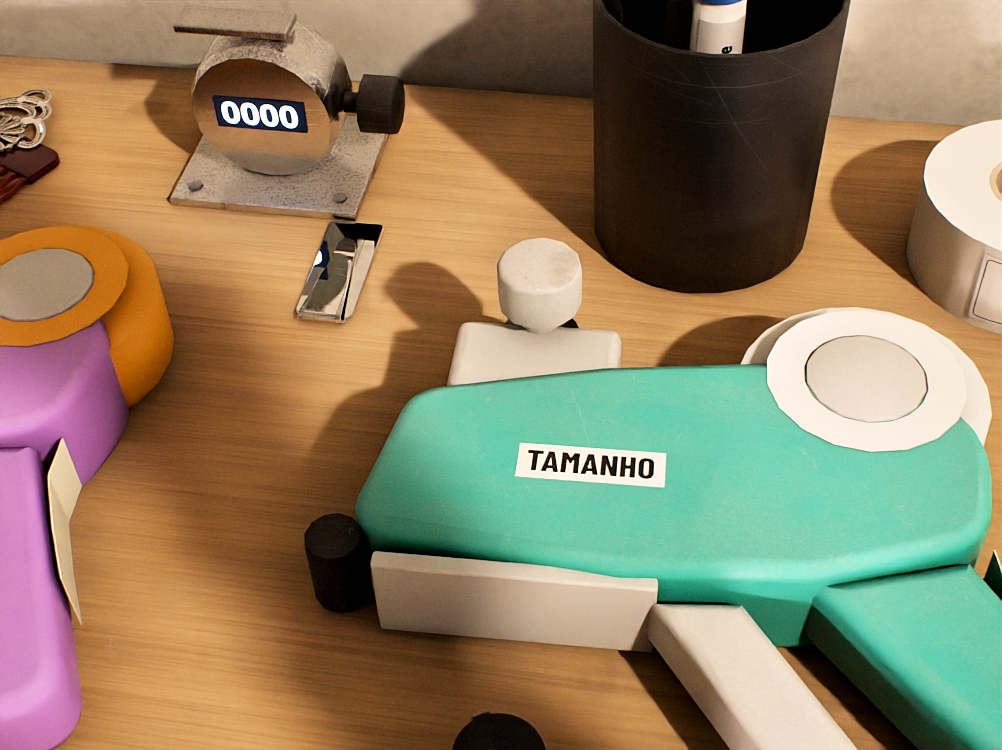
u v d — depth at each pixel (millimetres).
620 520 369
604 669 382
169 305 490
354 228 512
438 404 400
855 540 361
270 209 520
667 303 480
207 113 513
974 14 526
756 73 414
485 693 378
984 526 367
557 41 568
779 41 482
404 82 596
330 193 523
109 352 429
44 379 414
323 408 453
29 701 347
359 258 501
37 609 364
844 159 531
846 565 358
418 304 485
